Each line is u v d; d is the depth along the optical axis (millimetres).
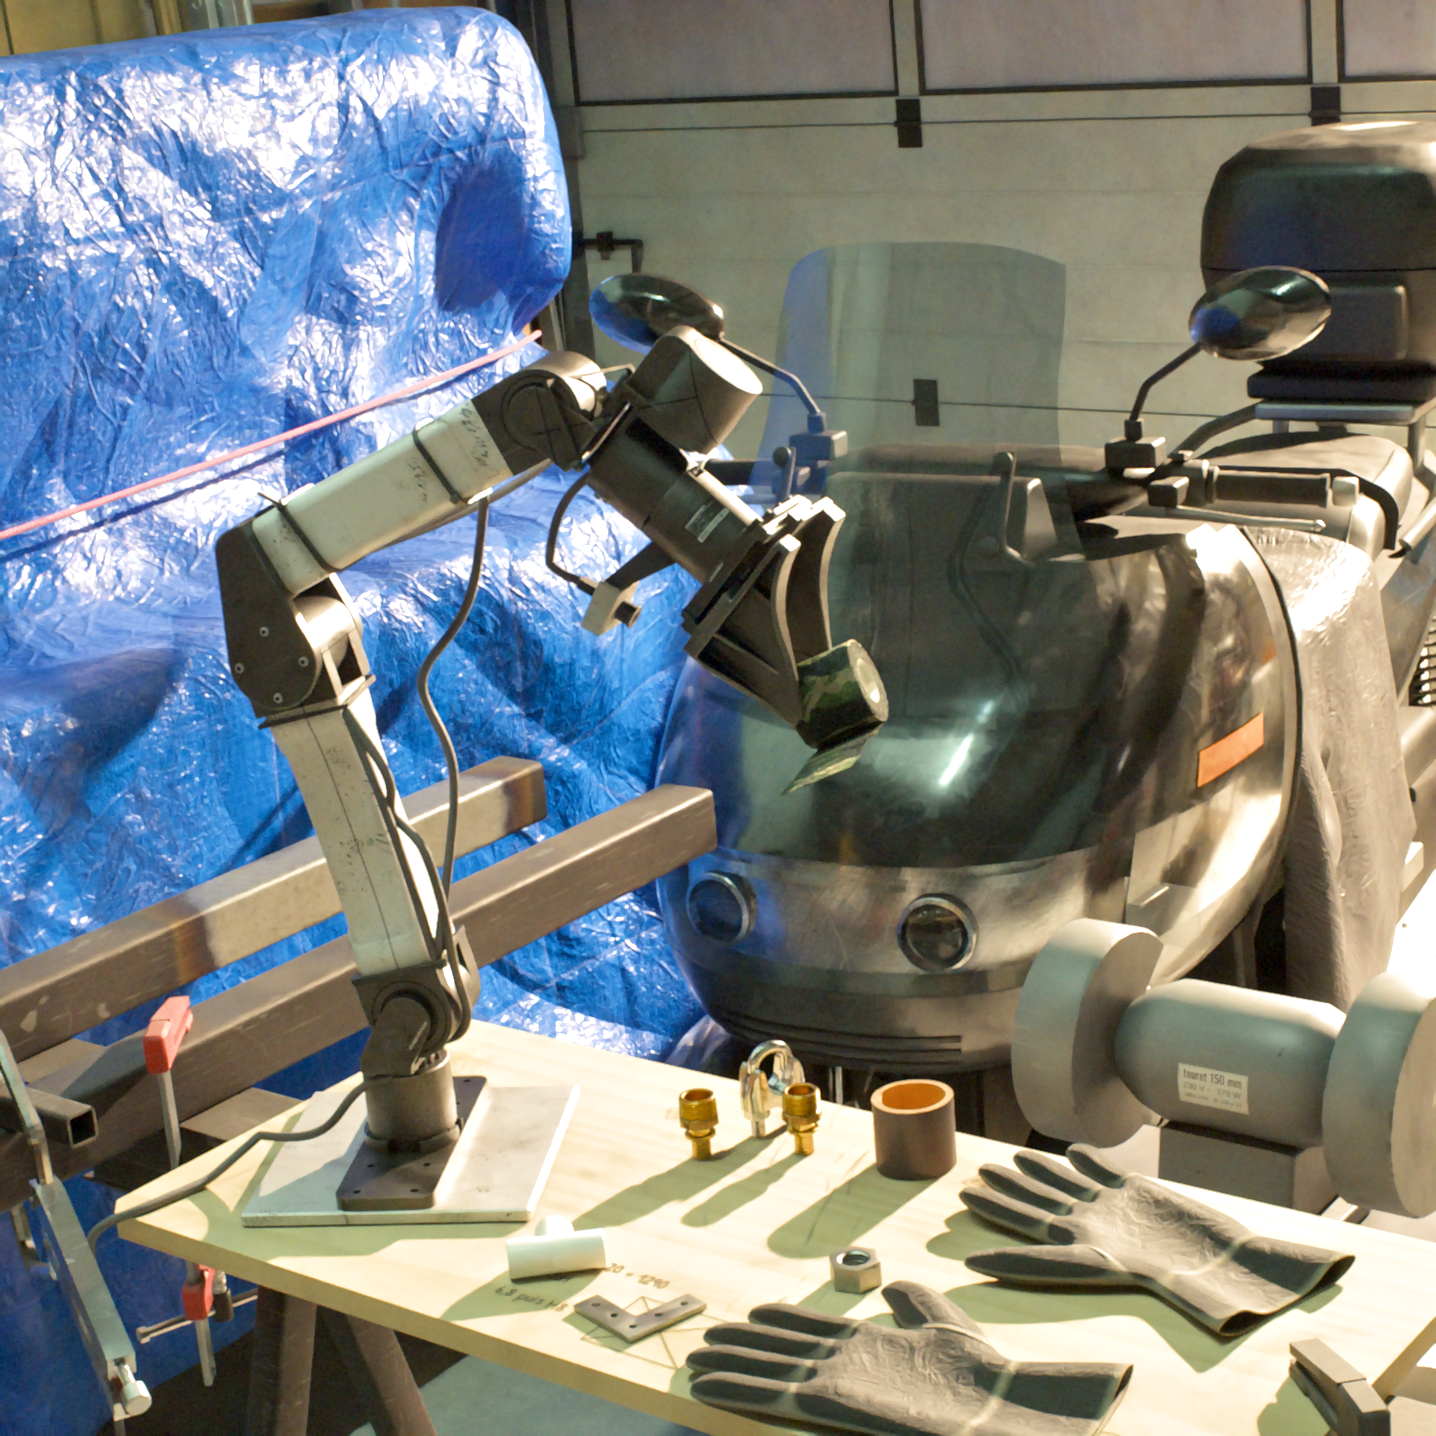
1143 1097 2069
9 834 2827
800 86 5973
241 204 3315
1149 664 2874
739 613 1737
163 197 3223
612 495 1760
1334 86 5222
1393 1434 1551
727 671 1748
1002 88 5662
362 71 3470
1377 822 3772
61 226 3112
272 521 1808
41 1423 2848
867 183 5923
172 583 3295
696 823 2583
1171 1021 2046
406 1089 1914
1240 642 2983
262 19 5729
